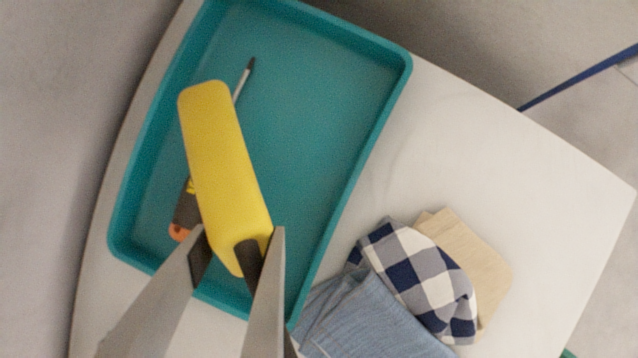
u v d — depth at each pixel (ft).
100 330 1.098
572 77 1.400
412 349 1.292
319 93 1.135
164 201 1.077
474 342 1.392
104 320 1.097
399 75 1.158
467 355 1.451
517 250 1.412
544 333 1.509
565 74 1.348
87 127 0.847
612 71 4.397
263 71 1.075
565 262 1.468
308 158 1.172
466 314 1.222
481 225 1.362
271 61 1.074
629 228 4.887
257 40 1.046
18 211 0.668
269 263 0.512
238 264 0.559
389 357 1.333
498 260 1.316
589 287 1.516
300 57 1.094
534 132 1.337
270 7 0.988
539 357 1.527
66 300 1.026
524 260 1.426
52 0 0.483
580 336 5.035
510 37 1.262
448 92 1.242
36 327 0.870
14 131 0.558
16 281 0.728
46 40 0.531
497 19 1.178
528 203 1.386
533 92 1.643
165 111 0.966
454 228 1.273
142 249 1.067
